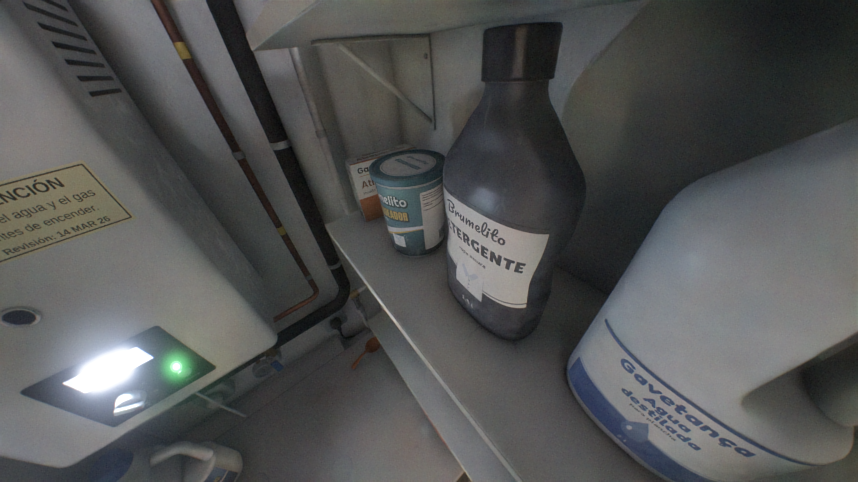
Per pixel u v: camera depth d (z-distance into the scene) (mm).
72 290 256
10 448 268
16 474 344
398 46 399
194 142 441
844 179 65
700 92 162
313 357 851
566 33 211
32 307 239
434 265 352
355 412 705
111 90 293
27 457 283
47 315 249
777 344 80
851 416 87
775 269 76
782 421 92
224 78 430
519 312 214
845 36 108
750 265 81
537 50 126
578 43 207
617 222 246
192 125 429
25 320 238
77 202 233
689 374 111
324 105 558
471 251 220
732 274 86
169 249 302
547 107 147
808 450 88
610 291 284
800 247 71
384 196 309
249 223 563
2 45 170
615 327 146
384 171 306
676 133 181
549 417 196
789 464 94
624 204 233
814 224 70
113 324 294
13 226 209
